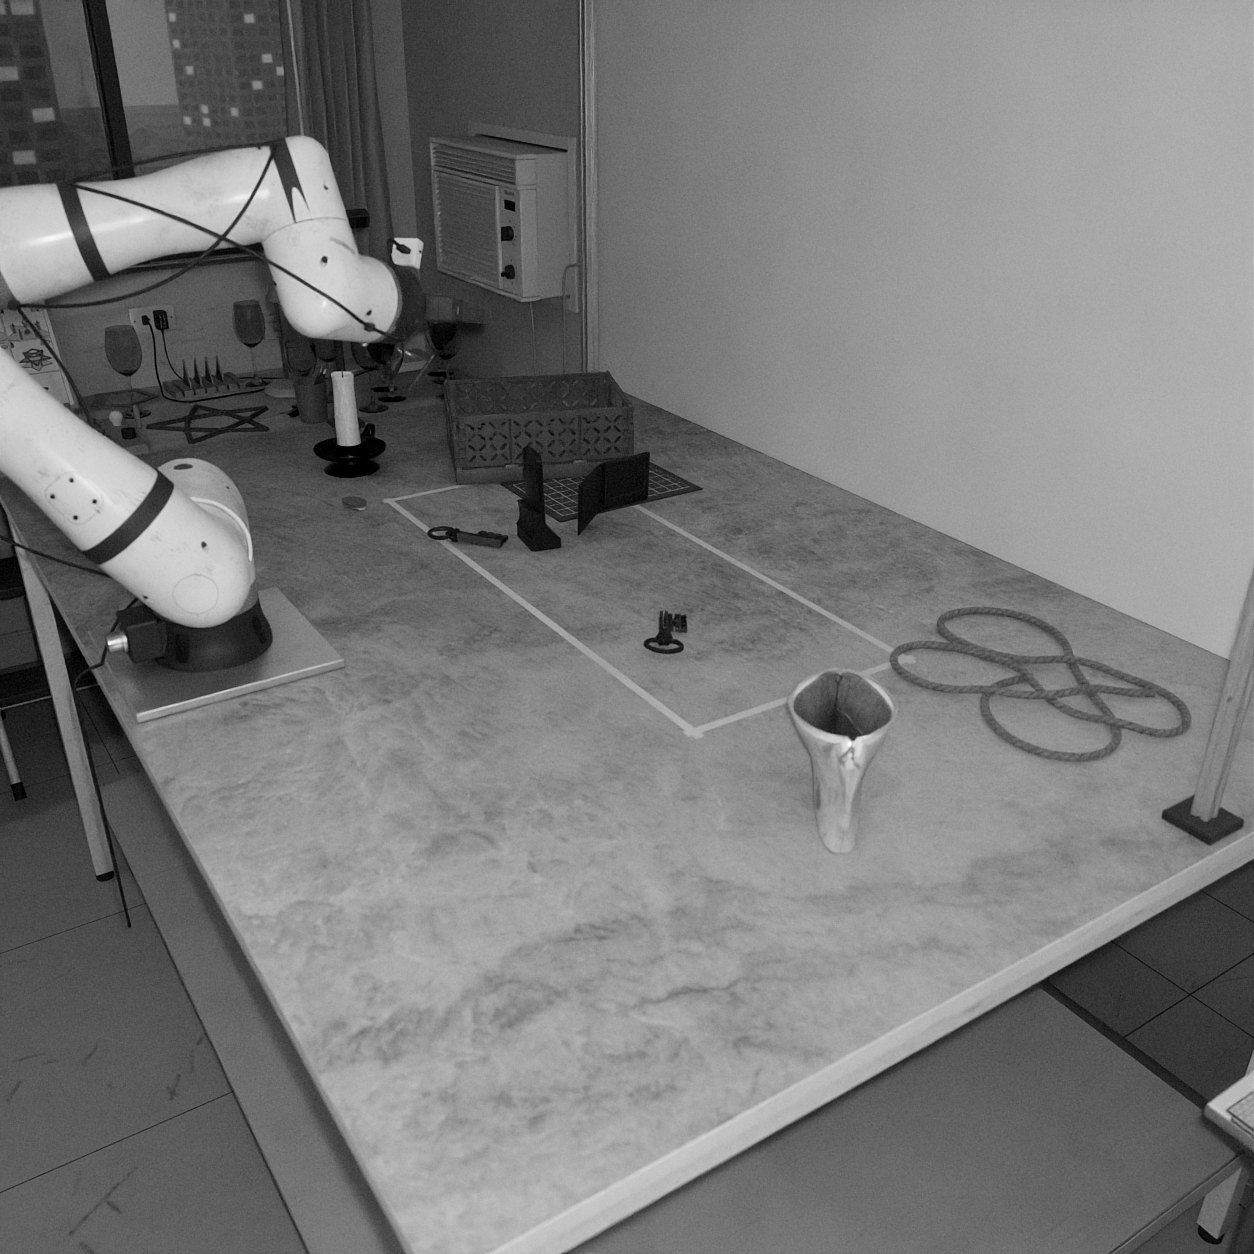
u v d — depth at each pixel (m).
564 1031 1.059
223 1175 1.995
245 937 1.162
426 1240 0.880
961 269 1.887
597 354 2.838
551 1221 0.897
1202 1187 1.741
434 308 1.594
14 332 3.098
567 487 2.234
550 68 2.847
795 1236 1.646
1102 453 1.755
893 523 2.098
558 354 3.147
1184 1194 1.710
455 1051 1.038
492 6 2.992
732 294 2.373
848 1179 1.727
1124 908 1.220
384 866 1.259
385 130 3.502
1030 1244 1.638
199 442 2.982
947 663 1.654
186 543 1.351
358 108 3.344
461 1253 0.871
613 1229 1.654
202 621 1.394
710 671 1.630
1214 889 2.658
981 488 1.963
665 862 1.268
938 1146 1.777
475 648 1.683
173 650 1.589
